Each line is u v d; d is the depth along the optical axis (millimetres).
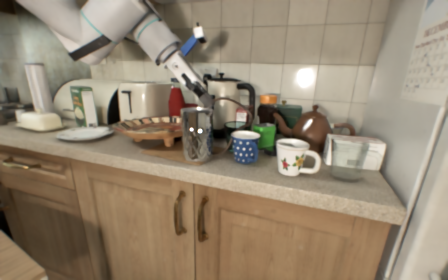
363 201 456
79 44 528
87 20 510
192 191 633
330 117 988
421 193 425
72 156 708
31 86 978
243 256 642
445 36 417
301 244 568
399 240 491
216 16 1022
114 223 791
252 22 980
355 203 460
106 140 788
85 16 509
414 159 467
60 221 901
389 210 442
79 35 517
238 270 664
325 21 891
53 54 1405
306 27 919
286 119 925
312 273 583
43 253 1024
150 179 672
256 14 965
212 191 610
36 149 759
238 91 861
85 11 509
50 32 1361
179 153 675
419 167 444
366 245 512
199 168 585
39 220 952
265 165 619
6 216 1054
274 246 597
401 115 559
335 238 539
